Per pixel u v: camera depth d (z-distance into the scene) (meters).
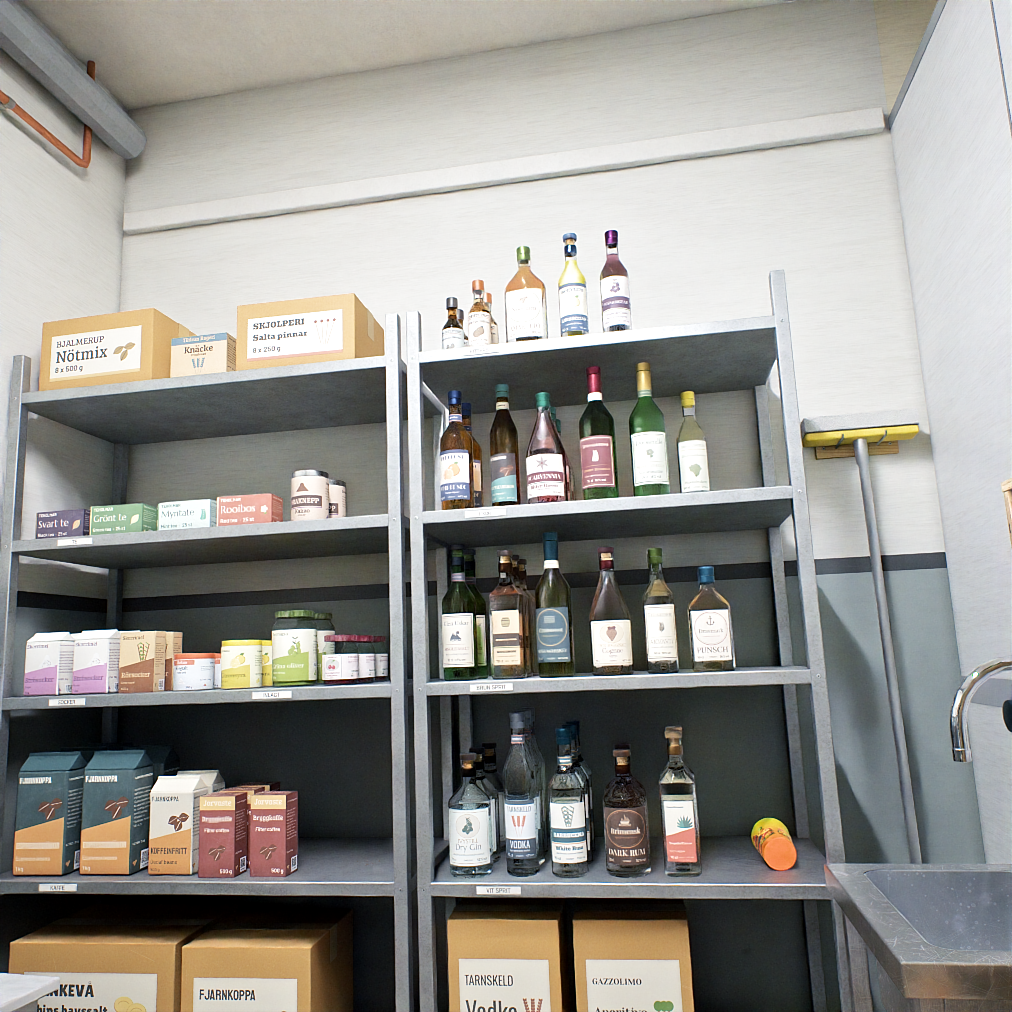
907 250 2.209
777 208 2.301
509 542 2.209
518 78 2.506
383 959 2.159
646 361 1.970
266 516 1.964
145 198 2.669
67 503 2.322
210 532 1.943
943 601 2.065
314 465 2.417
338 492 2.082
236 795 1.870
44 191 2.318
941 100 1.901
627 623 1.797
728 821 2.069
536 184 2.439
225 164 2.637
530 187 2.441
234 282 2.562
